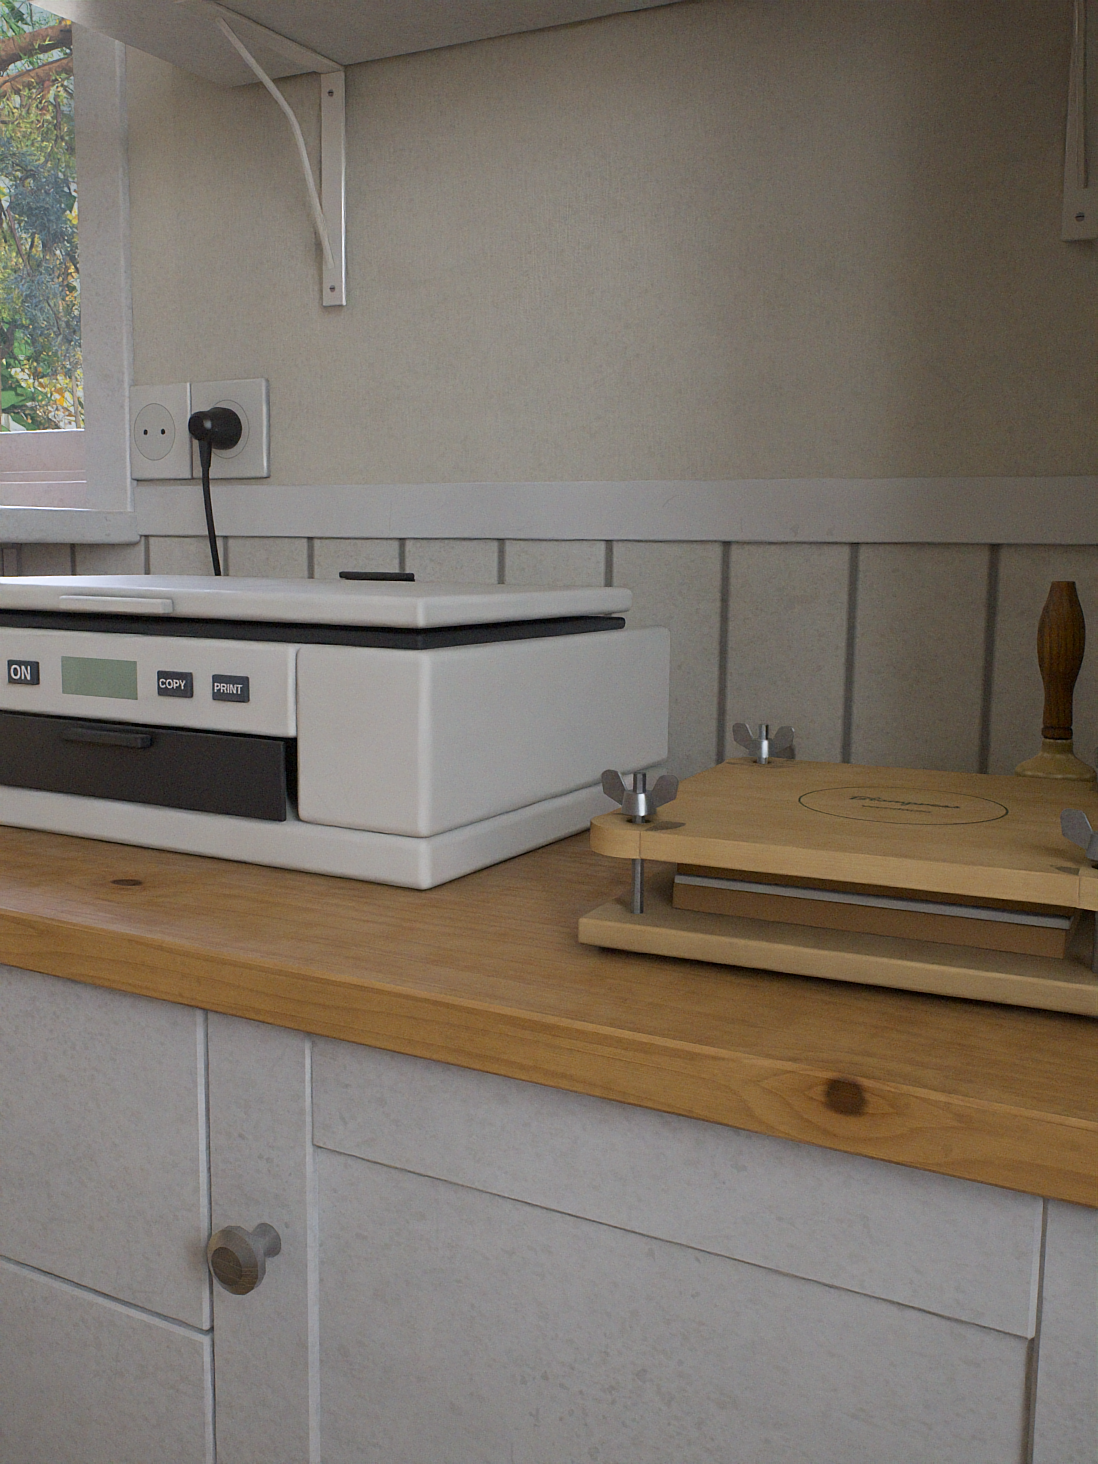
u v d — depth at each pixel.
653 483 1.023
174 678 0.762
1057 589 0.776
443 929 0.637
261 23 1.018
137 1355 0.682
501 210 1.065
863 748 0.974
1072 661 0.774
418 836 0.703
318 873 0.737
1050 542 0.894
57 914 0.654
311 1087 0.611
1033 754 0.920
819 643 0.981
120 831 0.801
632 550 1.043
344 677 0.711
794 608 0.987
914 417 0.933
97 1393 0.699
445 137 1.081
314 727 0.724
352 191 1.128
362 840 0.718
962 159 0.900
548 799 0.819
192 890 0.702
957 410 0.919
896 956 0.548
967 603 0.929
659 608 1.038
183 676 0.759
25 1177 0.707
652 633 0.920
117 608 0.774
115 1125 0.671
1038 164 0.879
